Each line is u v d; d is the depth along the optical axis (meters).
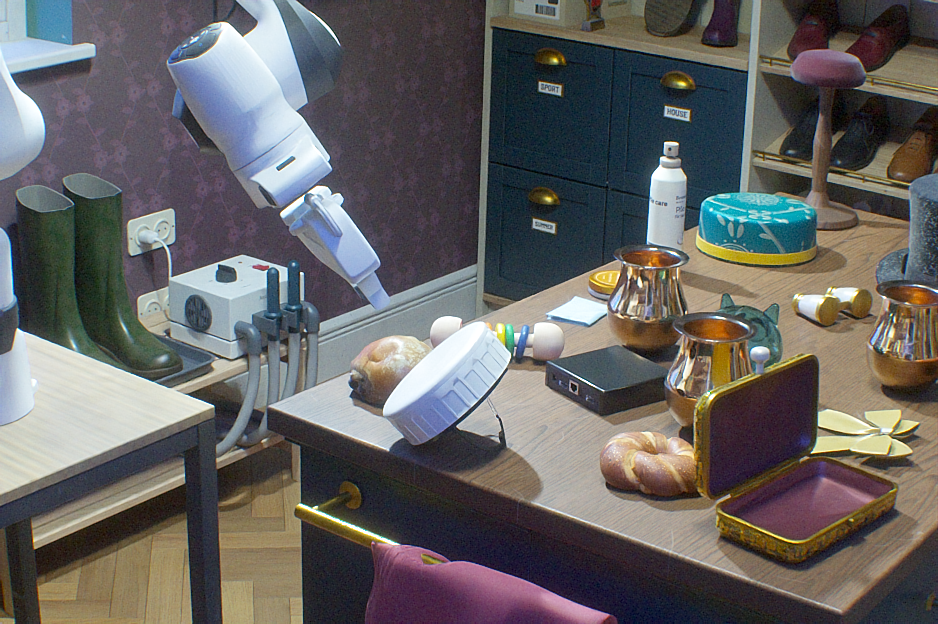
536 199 4.417
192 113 1.618
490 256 4.604
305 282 4.129
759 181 4.088
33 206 3.302
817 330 2.091
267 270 3.399
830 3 4.118
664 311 1.949
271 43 1.678
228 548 3.378
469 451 1.719
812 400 1.660
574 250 4.430
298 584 3.249
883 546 1.535
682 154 4.146
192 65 1.581
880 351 1.870
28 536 2.381
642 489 1.630
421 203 4.431
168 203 3.688
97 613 3.101
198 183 3.750
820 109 2.509
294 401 1.828
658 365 1.881
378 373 1.812
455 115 4.461
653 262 2.010
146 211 3.640
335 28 3.997
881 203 4.125
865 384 1.922
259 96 1.594
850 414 1.836
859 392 1.898
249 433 3.570
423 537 1.736
